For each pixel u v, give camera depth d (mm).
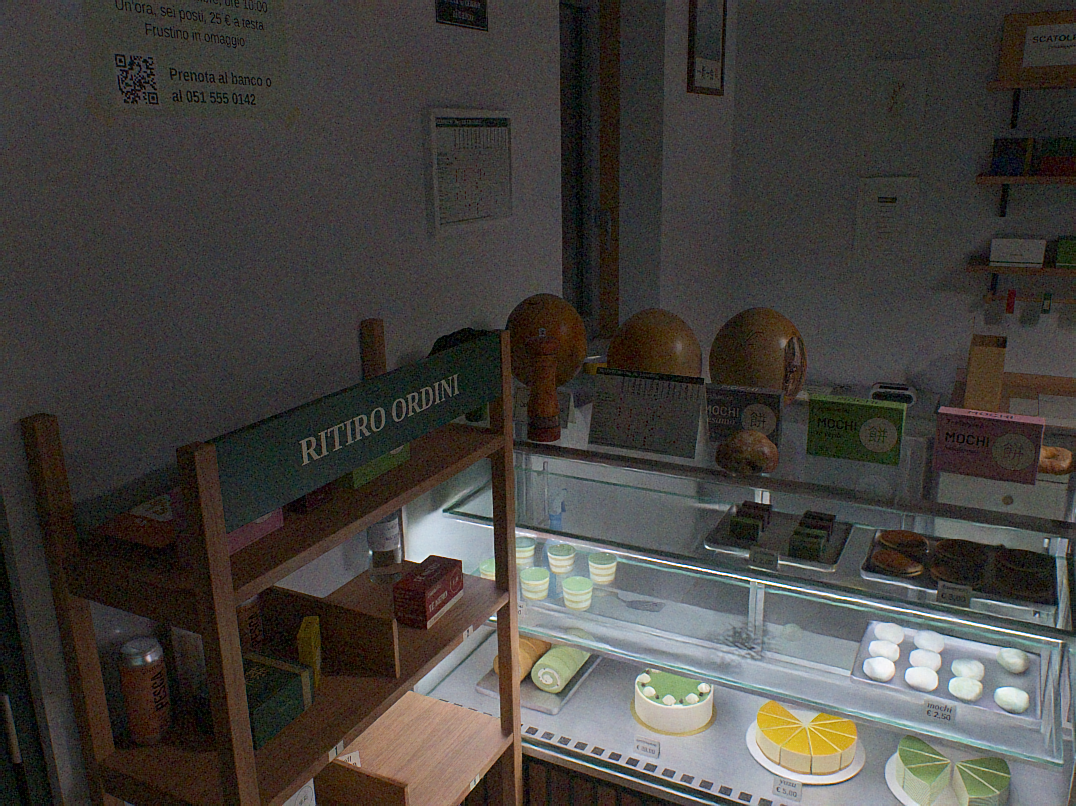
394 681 1392
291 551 1145
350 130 1579
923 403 3339
